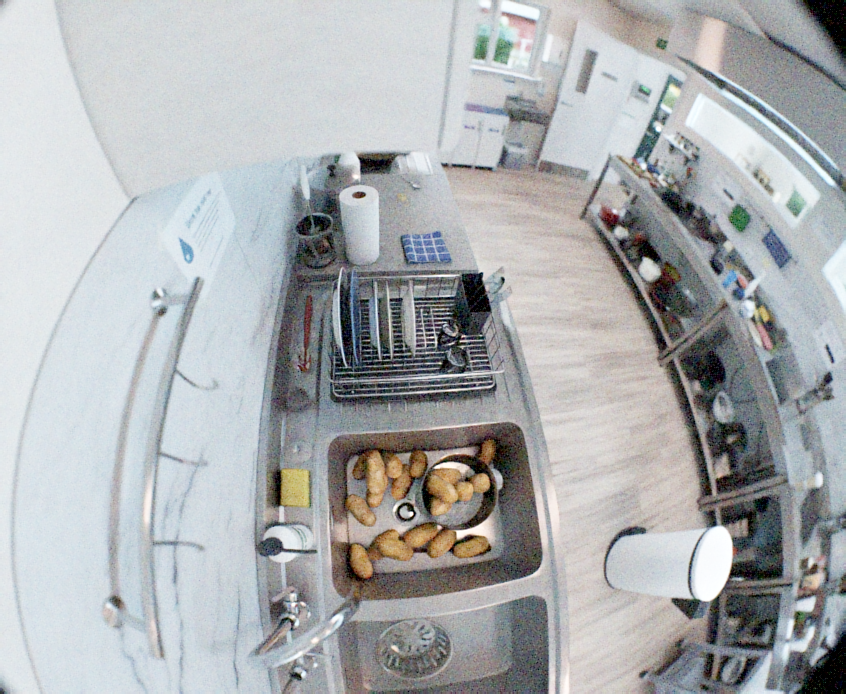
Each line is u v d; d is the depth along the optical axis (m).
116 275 0.215
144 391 0.261
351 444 0.819
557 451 1.524
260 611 0.407
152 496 0.185
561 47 1.821
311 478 0.650
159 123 0.166
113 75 0.103
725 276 1.235
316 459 0.684
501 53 5.135
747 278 1.250
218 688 0.182
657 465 1.444
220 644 0.248
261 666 0.199
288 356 0.802
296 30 0.133
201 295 0.399
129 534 0.184
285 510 0.605
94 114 0.123
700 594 0.498
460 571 0.701
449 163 3.009
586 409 1.657
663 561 0.772
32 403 0.106
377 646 0.539
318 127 0.213
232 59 0.141
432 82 0.185
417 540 0.756
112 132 0.150
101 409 0.189
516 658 0.553
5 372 0.083
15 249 0.086
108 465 0.184
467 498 0.779
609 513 1.316
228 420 0.470
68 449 0.138
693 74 1.052
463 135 2.670
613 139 2.810
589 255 2.422
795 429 0.653
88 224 0.169
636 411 1.647
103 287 0.197
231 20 0.111
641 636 0.842
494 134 2.645
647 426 1.589
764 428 1.079
